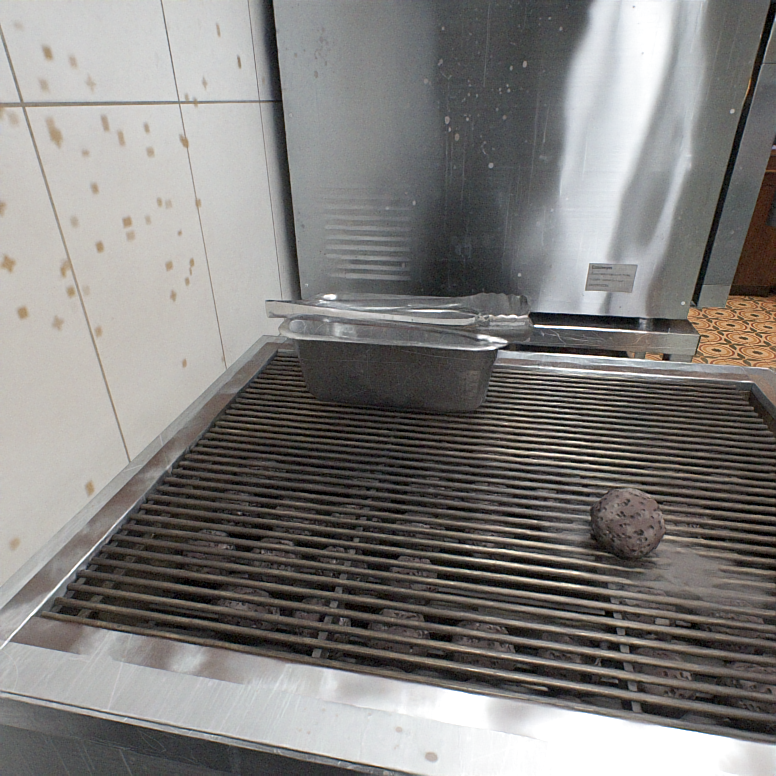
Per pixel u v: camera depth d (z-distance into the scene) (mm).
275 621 390
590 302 969
